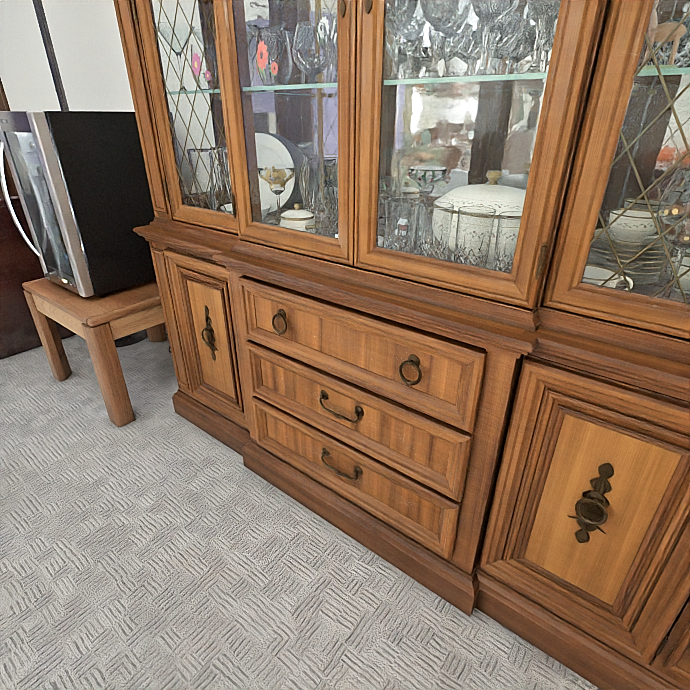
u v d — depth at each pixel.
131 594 1.152
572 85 0.636
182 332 1.582
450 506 1.013
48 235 1.725
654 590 0.823
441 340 0.871
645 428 0.728
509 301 0.810
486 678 0.982
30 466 1.569
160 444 1.675
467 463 0.950
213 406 1.631
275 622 1.089
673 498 0.740
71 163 1.510
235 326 1.349
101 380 1.677
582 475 0.832
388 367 0.998
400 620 1.094
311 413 1.235
